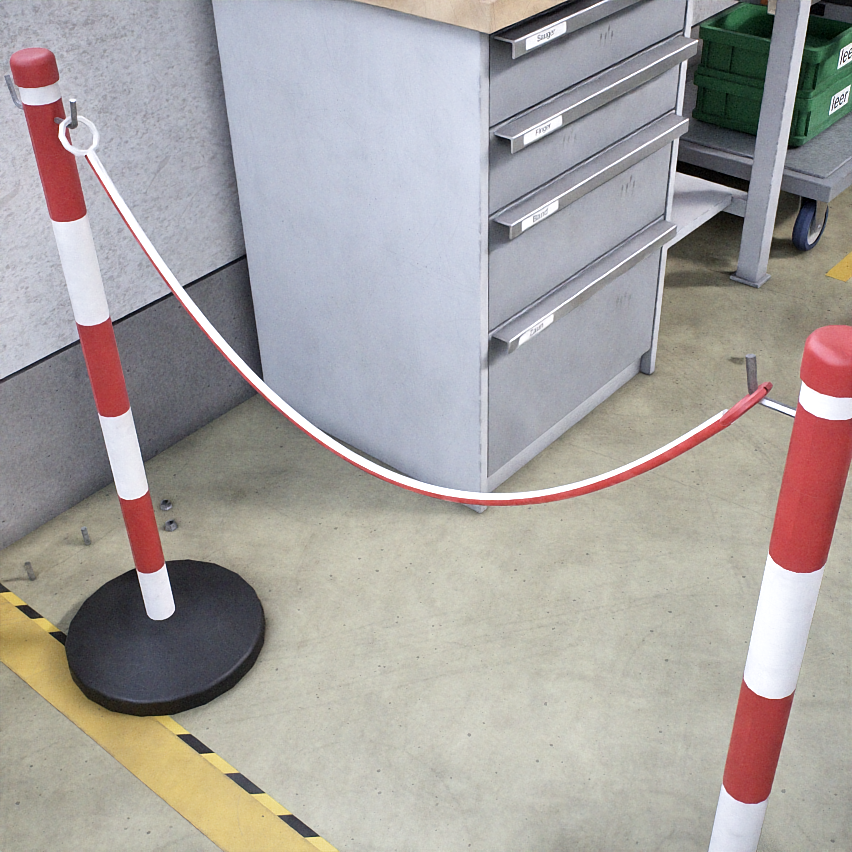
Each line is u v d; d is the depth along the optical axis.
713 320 2.492
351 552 1.944
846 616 1.798
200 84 1.922
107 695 1.673
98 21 1.733
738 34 2.641
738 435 2.169
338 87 1.739
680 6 1.884
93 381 1.488
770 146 2.414
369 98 1.707
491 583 1.877
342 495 2.062
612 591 1.855
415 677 1.724
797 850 1.480
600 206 1.931
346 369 2.069
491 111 1.602
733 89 2.713
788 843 1.488
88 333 1.440
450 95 1.600
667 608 1.822
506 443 1.991
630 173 1.966
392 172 1.750
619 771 1.582
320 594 1.867
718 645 1.758
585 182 1.798
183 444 2.194
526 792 1.560
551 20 1.587
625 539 1.951
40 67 1.241
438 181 1.695
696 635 1.775
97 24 1.733
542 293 1.893
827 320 2.480
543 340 1.954
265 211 2.005
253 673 1.739
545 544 1.946
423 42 1.587
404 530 1.984
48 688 1.725
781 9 2.260
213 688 1.690
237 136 1.957
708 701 1.674
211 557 1.943
